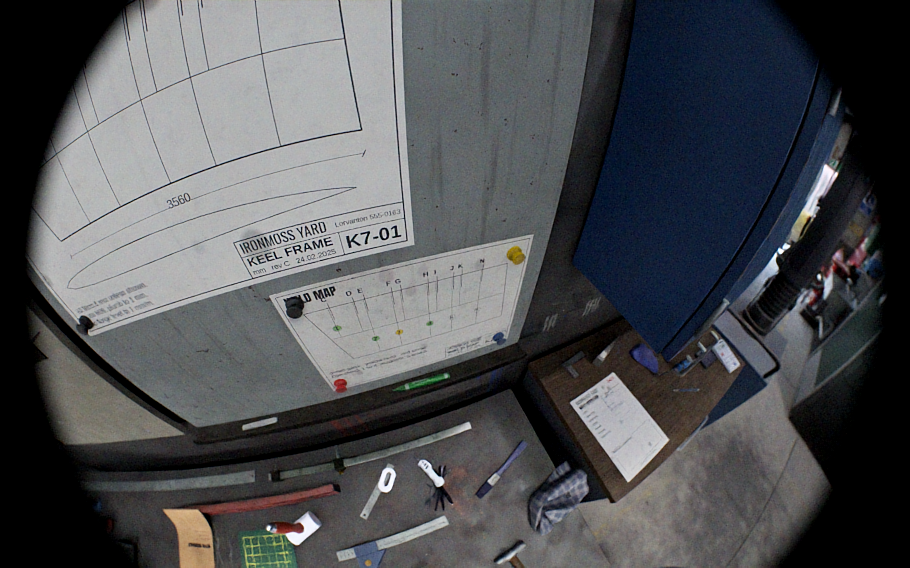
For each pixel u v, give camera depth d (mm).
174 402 363
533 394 878
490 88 261
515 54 240
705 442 1261
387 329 460
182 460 563
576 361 833
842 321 1171
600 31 261
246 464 573
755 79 145
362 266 358
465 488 601
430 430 722
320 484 576
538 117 304
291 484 561
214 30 120
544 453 667
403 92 234
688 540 827
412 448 676
